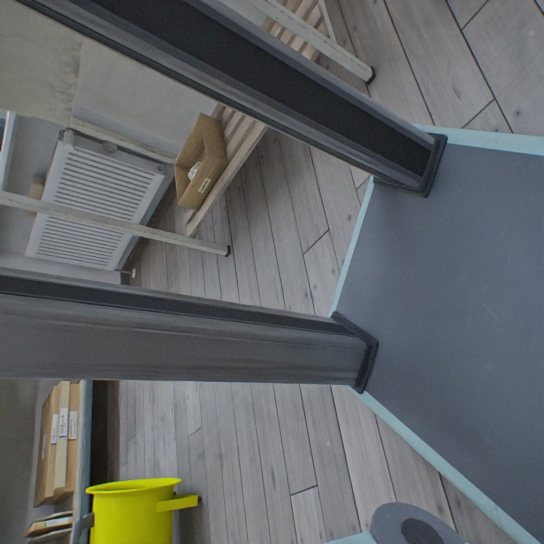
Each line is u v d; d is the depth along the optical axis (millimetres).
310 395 1347
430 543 60
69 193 2218
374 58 1308
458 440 668
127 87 1768
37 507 2749
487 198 680
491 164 682
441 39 1116
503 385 625
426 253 757
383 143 689
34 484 2963
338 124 630
